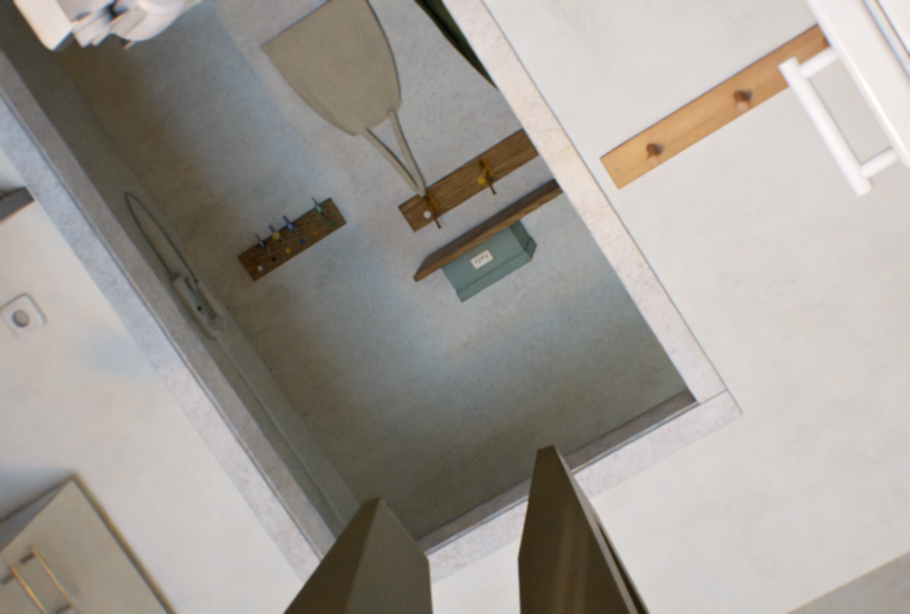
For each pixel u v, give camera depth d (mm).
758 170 3463
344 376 5820
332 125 5582
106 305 3780
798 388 3576
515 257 5382
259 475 3818
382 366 5788
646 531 3721
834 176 3442
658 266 3552
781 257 3505
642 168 3483
